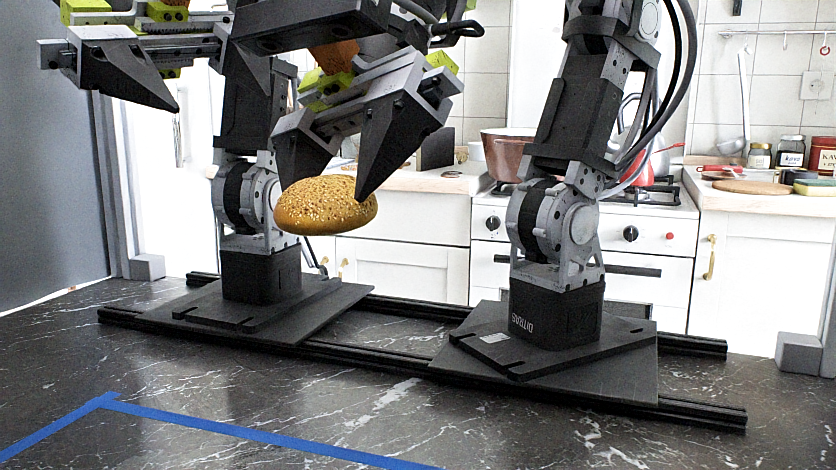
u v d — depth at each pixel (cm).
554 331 67.7
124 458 54.3
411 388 67.3
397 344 78.6
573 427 60.1
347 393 66.1
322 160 50.2
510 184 191.9
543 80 206.8
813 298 149.1
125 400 64.1
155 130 189.7
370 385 67.9
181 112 185.7
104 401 63.8
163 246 198.3
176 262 198.1
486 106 219.6
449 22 47.1
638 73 198.0
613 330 74.2
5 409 62.1
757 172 177.0
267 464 53.7
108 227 101.6
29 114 89.6
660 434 59.0
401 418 61.3
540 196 66.1
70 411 61.9
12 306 88.9
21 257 89.4
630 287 158.2
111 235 101.7
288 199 42.9
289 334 74.5
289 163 48.8
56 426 59.1
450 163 193.7
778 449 56.8
